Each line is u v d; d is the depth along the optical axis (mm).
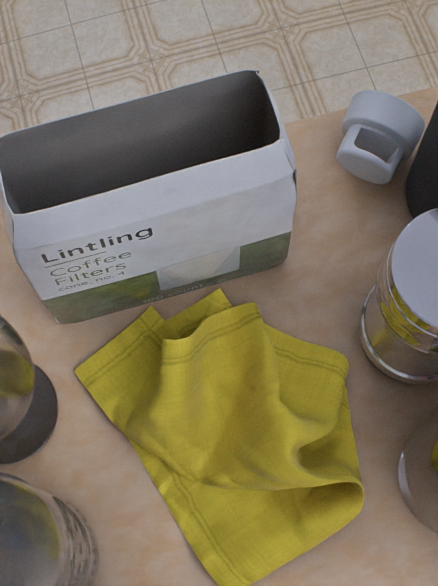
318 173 526
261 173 390
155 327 498
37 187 444
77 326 502
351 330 499
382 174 497
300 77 1574
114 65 1587
